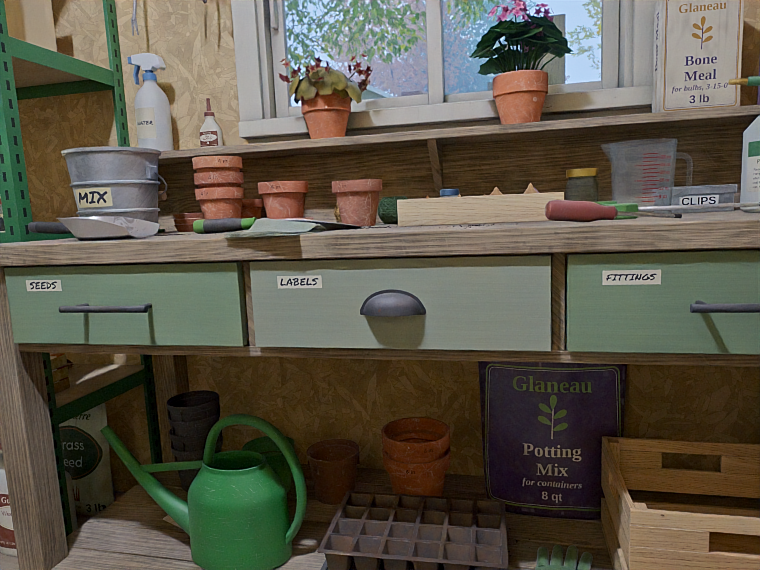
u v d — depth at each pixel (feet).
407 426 4.487
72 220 3.328
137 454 5.642
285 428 5.208
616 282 2.583
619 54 4.297
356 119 4.485
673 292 2.536
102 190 3.819
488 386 4.149
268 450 4.835
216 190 4.002
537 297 2.678
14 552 4.689
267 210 3.950
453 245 2.702
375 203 3.894
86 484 5.227
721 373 4.269
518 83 3.802
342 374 4.996
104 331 3.281
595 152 4.181
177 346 3.249
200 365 5.321
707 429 4.351
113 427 5.662
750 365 2.560
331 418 5.084
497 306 2.729
